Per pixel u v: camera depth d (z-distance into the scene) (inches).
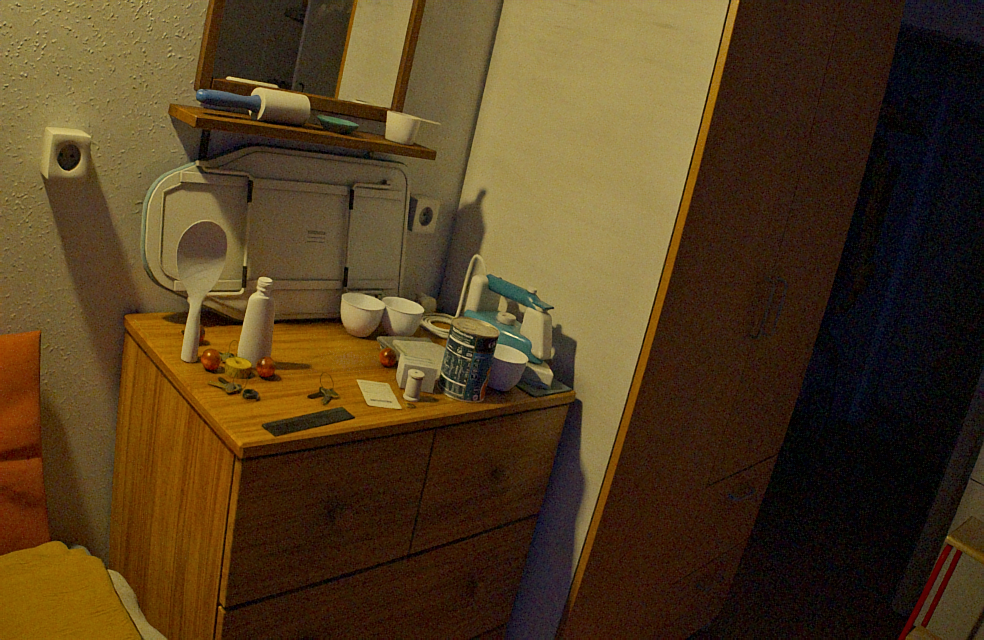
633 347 59.47
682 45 55.84
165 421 48.01
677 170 56.51
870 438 193.75
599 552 63.79
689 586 83.12
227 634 44.28
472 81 69.04
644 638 78.74
